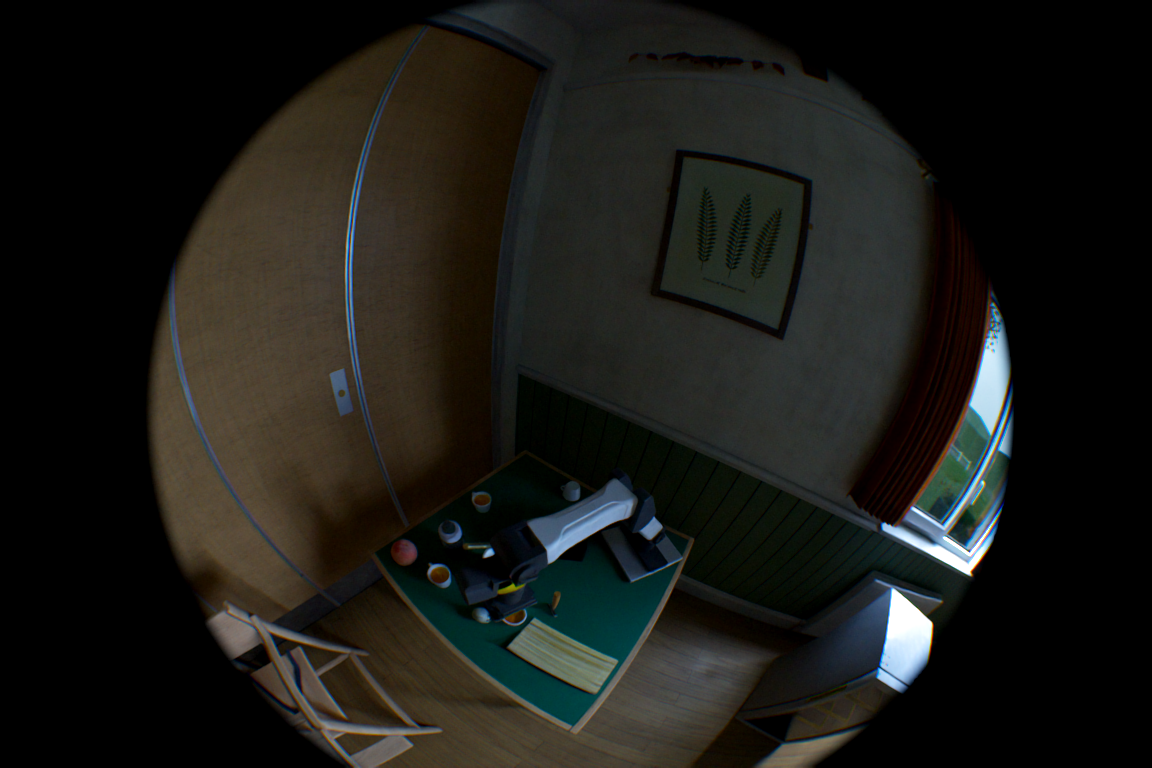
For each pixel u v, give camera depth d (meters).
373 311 0.671
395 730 0.236
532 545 0.374
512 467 1.060
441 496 1.273
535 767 0.341
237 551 0.289
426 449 1.094
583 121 0.673
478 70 0.333
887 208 0.254
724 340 0.810
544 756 0.407
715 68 0.278
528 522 0.398
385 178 0.452
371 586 0.961
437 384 1.028
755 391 0.806
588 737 0.523
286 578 0.493
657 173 0.675
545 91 0.569
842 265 0.476
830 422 0.669
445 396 1.088
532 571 0.356
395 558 0.567
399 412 0.912
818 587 0.804
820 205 0.428
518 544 0.363
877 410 0.539
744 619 1.078
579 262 0.981
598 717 0.626
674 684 0.775
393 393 0.860
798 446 0.765
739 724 0.468
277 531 0.484
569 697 0.374
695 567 1.196
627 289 0.927
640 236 0.818
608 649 0.504
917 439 0.388
